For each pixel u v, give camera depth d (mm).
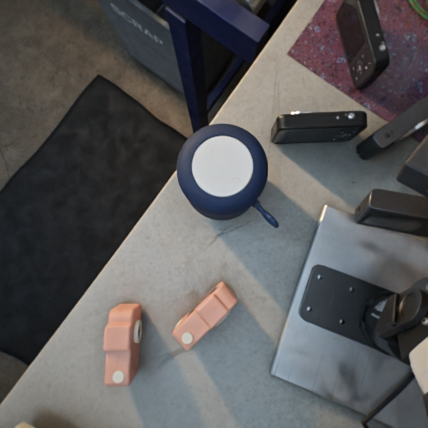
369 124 496
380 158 491
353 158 491
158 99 1408
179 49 711
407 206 353
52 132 1380
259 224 483
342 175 489
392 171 490
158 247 479
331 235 472
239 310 472
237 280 476
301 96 499
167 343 468
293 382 455
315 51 503
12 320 1315
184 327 419
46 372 465
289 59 504
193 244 480
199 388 463
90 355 467
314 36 505
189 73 786
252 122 496
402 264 468
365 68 457
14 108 1402
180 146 1375
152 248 479
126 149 1376
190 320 420
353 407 452
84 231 1351
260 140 493
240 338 469
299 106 498
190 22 624
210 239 481
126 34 1206
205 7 537
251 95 499
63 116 1400
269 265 478
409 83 499
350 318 452
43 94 1407
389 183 488
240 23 530
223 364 466
